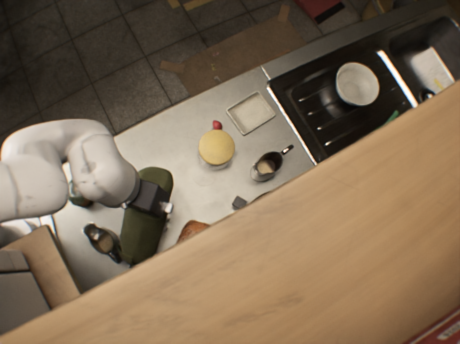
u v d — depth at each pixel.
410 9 1.152
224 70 1.941
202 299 0.189
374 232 0.205
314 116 1.032
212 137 0.906
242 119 1.000
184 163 0.964
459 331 0.168
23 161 0.448
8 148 0.460
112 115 1.835
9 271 0.408
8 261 0.413
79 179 0.508
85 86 1.849
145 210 0.624
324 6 2.096
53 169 0.469
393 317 0.197
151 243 0.768
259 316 0.190
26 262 0.468
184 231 0.893
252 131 1.000
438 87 1.297
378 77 1.080
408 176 0.214
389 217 0.208
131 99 1.861
